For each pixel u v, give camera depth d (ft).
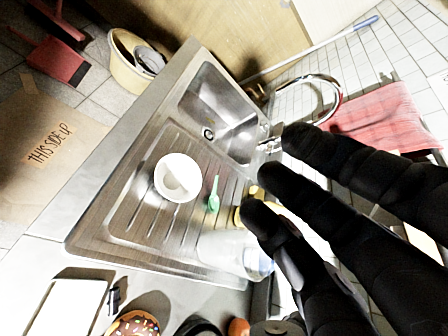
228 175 1.934
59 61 3.355
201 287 1.380
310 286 0.191
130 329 0.922
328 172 0.196
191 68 1.923
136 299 1.067
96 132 3.493
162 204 1.330
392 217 1.087
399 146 1.338
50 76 3.210
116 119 3.833
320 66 3.031
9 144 2.648
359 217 0.190
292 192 0.232
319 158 0.198
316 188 0.222
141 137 1.329
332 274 0.187
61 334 0.824
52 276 0.855
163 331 1.125
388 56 2.089
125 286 1.045
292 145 0.204
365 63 2.301
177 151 1.553
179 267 1.290
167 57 4.355
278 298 1.582
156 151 1.413
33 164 2.771
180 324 1.206
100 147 1.134
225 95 2.591
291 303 1.486
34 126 2.888
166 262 1.235
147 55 3.900
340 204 0.205
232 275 1.612
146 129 1.373
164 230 1.301
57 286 0.852
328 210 0.203
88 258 0.952
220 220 1.702
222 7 3.263
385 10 2.558
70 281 0.885
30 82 2.988
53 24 3.361
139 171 1.280
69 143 3.152
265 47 3.659
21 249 0.810
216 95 2.620
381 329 1.066
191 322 1.239
